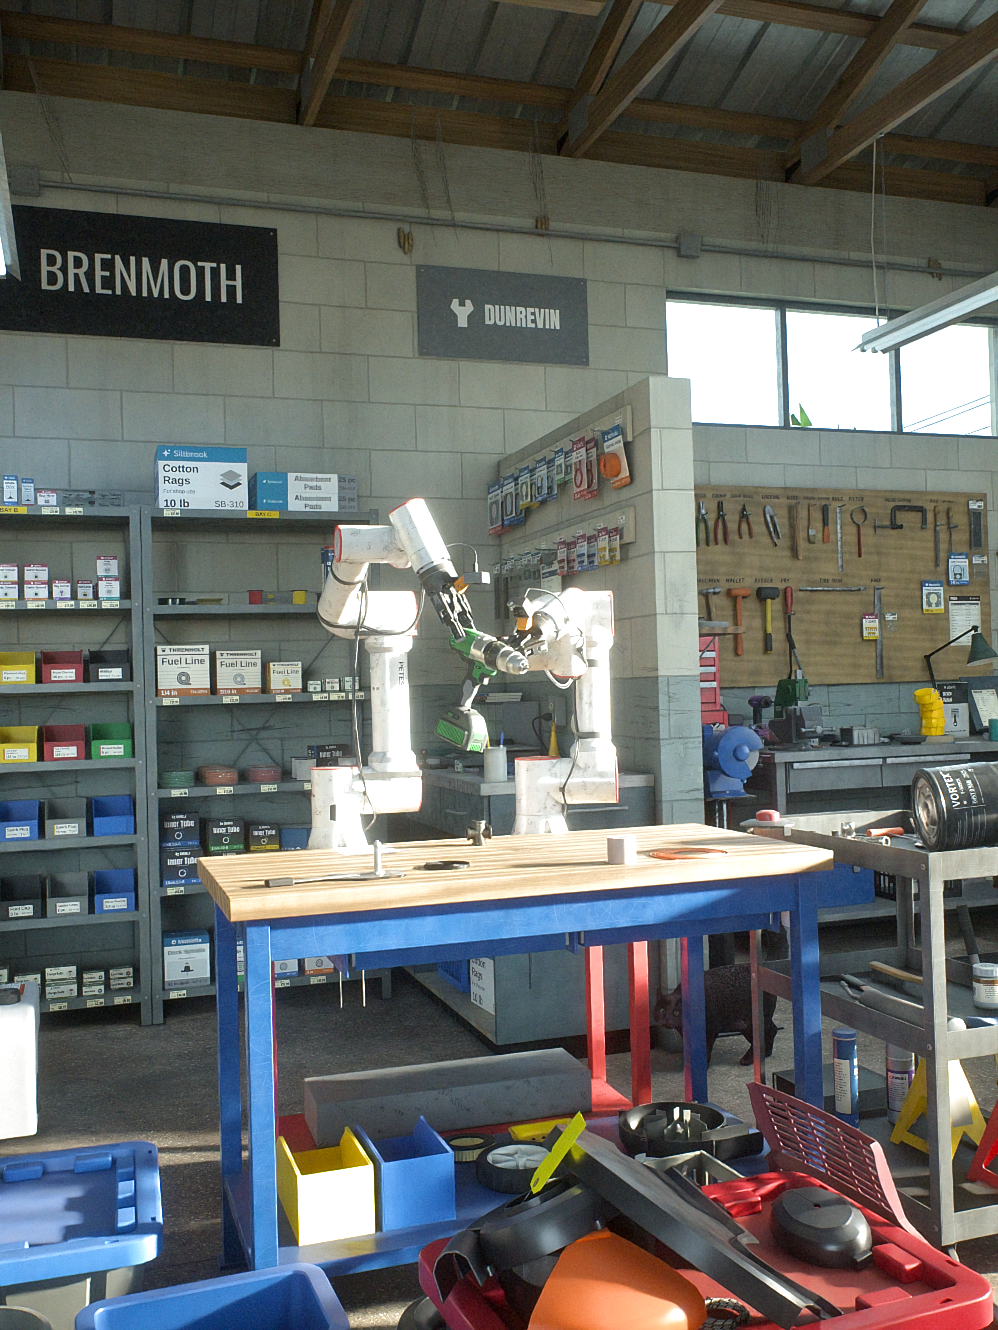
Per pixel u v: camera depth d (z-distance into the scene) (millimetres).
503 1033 3918
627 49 5519
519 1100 3023
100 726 4798
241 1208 2435
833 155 5852
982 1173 2632
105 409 5015
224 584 5149
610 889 2403
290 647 5230
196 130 5157
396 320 5415
